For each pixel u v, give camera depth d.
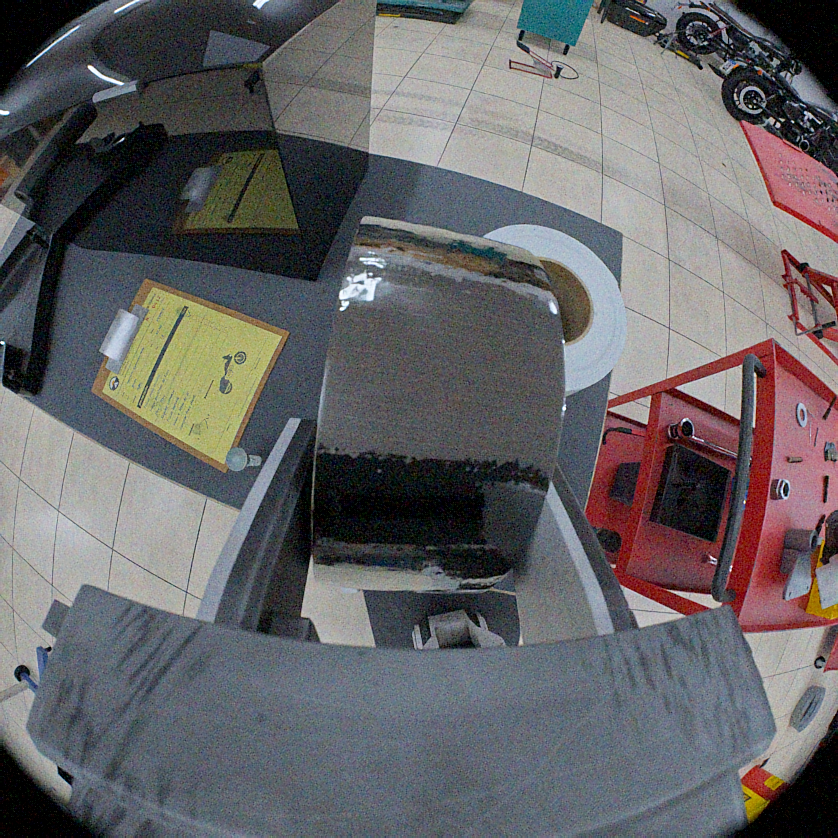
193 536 1.130
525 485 0.070
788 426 0.433
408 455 0.066
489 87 1.528
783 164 0.836
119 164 0.191
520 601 0.077
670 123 1.614
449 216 0.394
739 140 1.708
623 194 1.438
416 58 1.559
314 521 0.068
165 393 0.345
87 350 0.352
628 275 1.358
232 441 0.341
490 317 0.070
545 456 0.069
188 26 0.093
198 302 0.363
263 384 0.352
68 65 0.086
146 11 0.081
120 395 0.342
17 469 1.104
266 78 0.127
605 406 0.367
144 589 1.083
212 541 1.132
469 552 0.076
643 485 0.724
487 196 0.401
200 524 1.140
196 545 1.126
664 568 0.719
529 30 1.523
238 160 0.193
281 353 0.361
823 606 0.236
